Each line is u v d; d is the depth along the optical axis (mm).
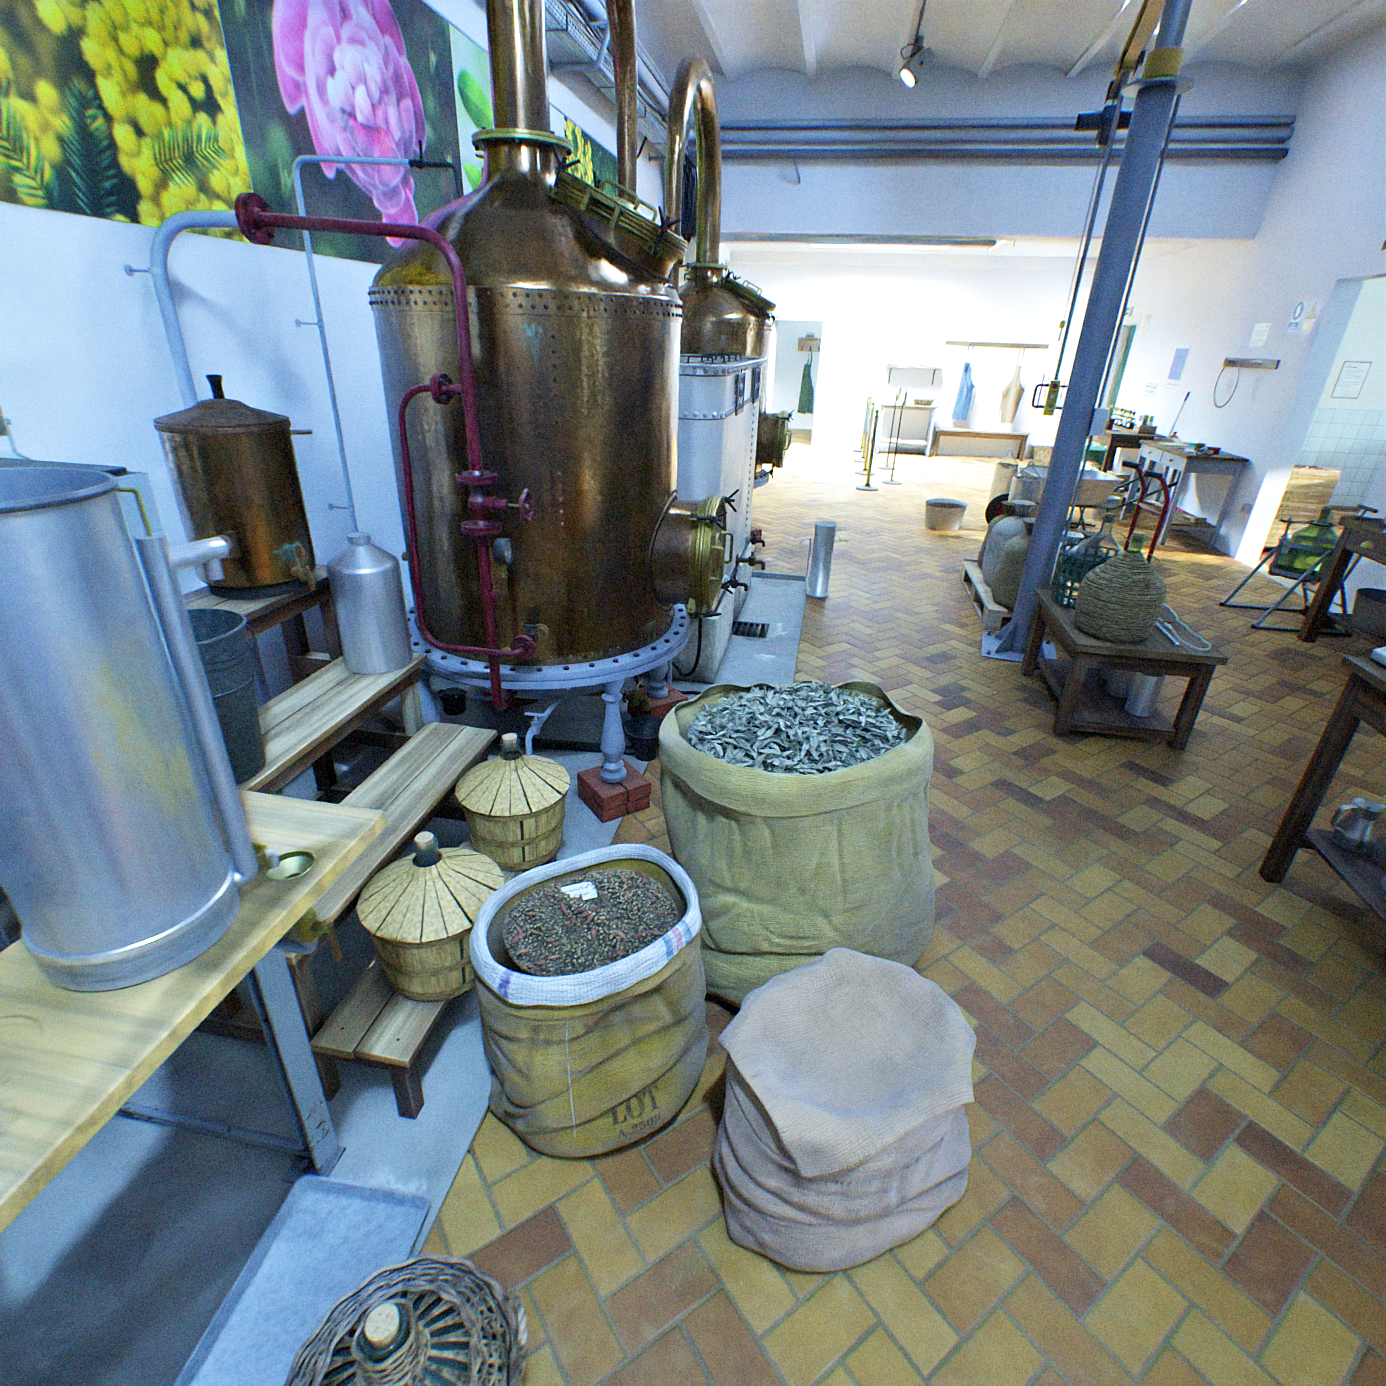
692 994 1692
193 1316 1407
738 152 7600
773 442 5933
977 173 7422
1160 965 2298
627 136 3397
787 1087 1402
